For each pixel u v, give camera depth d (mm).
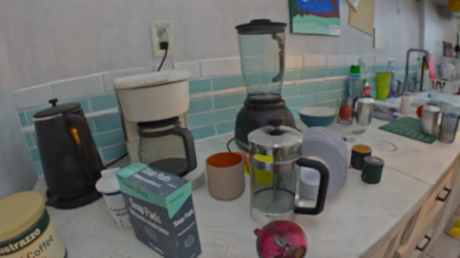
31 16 489
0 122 428
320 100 1041
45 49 534
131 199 318
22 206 266
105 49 614
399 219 340
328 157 395
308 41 933
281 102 644
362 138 713
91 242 353
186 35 710
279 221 294
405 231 533
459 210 1325
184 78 440
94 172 428
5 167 418
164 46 656
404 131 727
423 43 1416
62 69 572
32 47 515
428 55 1210
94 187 485
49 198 417
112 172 375
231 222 400
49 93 563
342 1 967
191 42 724
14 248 220
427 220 643
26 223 236
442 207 746
